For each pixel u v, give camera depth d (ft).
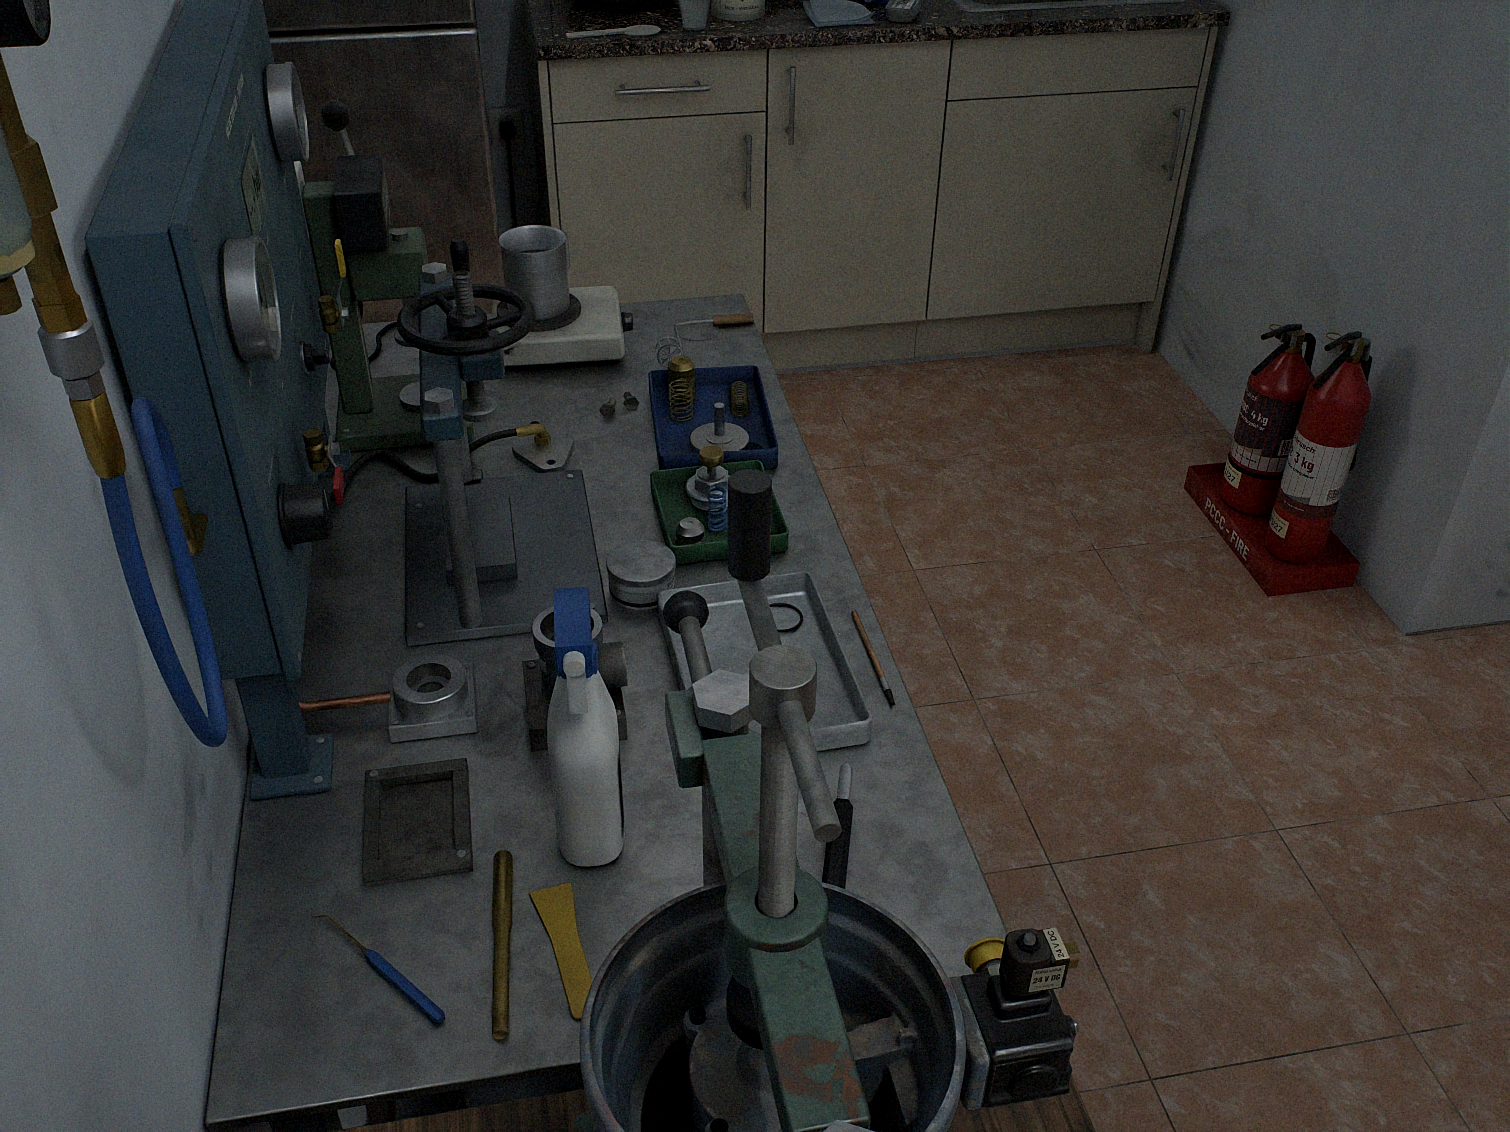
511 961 3.606
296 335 4.442
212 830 3.685
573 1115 3.268
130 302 3.099
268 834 3.935
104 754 2.858
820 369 11.717
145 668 3.226
